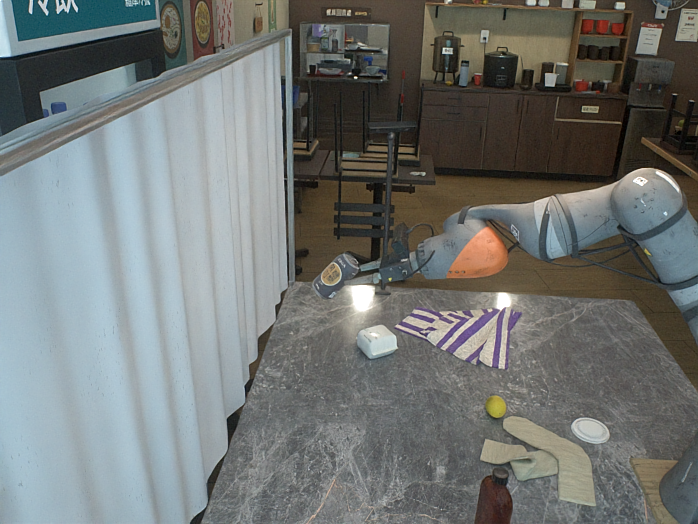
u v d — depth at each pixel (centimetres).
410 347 194.4
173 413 114.3
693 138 471.5
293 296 224.0
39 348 67.7
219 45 393.3
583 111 592.1
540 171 619.2
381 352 185.7
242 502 135.1
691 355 331.8
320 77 630.0
